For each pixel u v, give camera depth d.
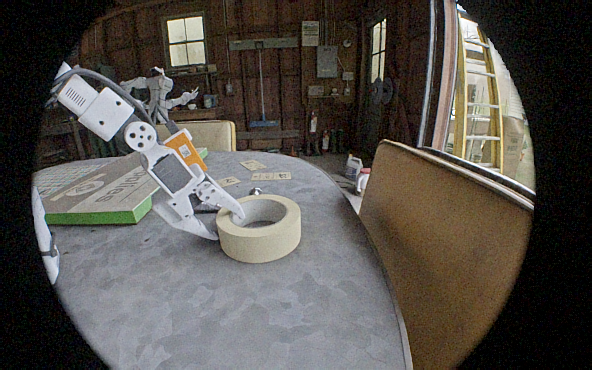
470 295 0.184
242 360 0.154
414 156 0.306
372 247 0.272
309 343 0.166
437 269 0.232
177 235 0.313
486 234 0.180
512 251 0.150
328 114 3.720
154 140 0.180
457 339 0.186
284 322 0.185
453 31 1.427
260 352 0.160
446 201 0.234
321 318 0.187
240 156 0.721
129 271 0.243
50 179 0.587
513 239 0.152
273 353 0.159
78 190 0.413
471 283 0.186
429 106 1.692
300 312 0.193
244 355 0.158
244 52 3.370
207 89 3.357
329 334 0.172
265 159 0.675
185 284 0.227
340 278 0.229
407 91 2.223
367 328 0.174
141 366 0.143
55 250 0.153
